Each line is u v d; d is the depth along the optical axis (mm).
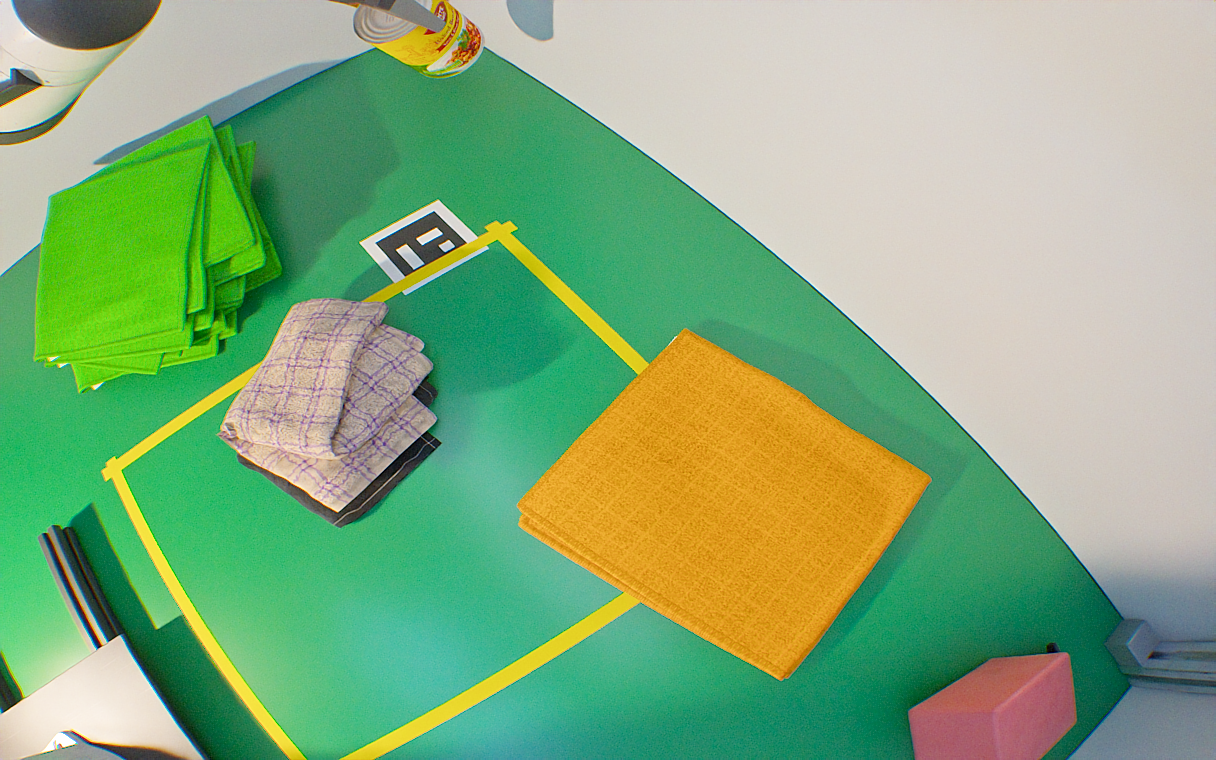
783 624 416
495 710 406
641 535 442
